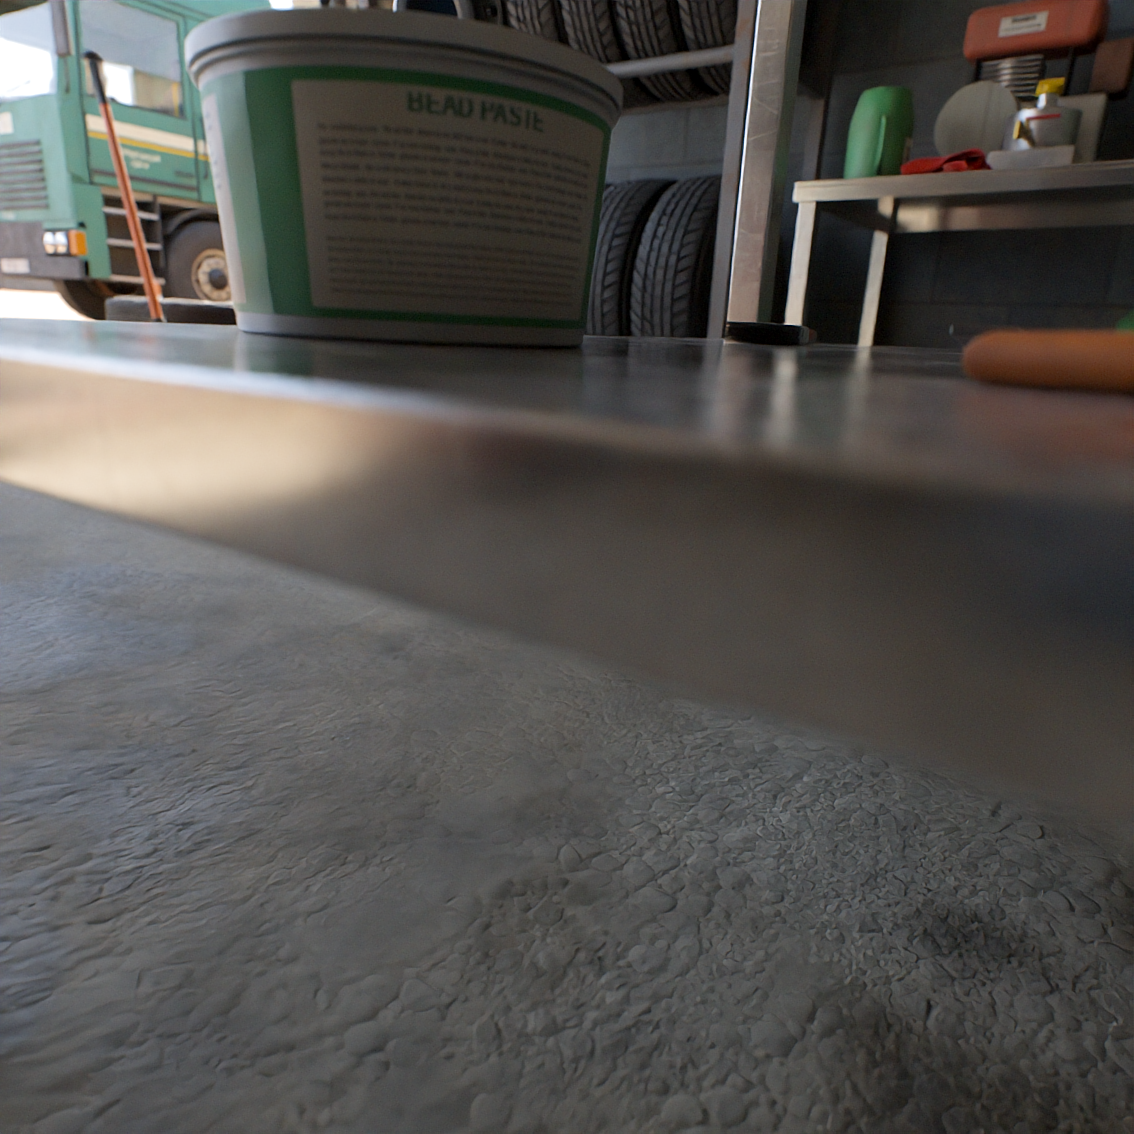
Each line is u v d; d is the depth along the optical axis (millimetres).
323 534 128
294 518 131
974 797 601
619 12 2088
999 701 77
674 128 2666
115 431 156
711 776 610
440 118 291
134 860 491
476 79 290
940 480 77
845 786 606
